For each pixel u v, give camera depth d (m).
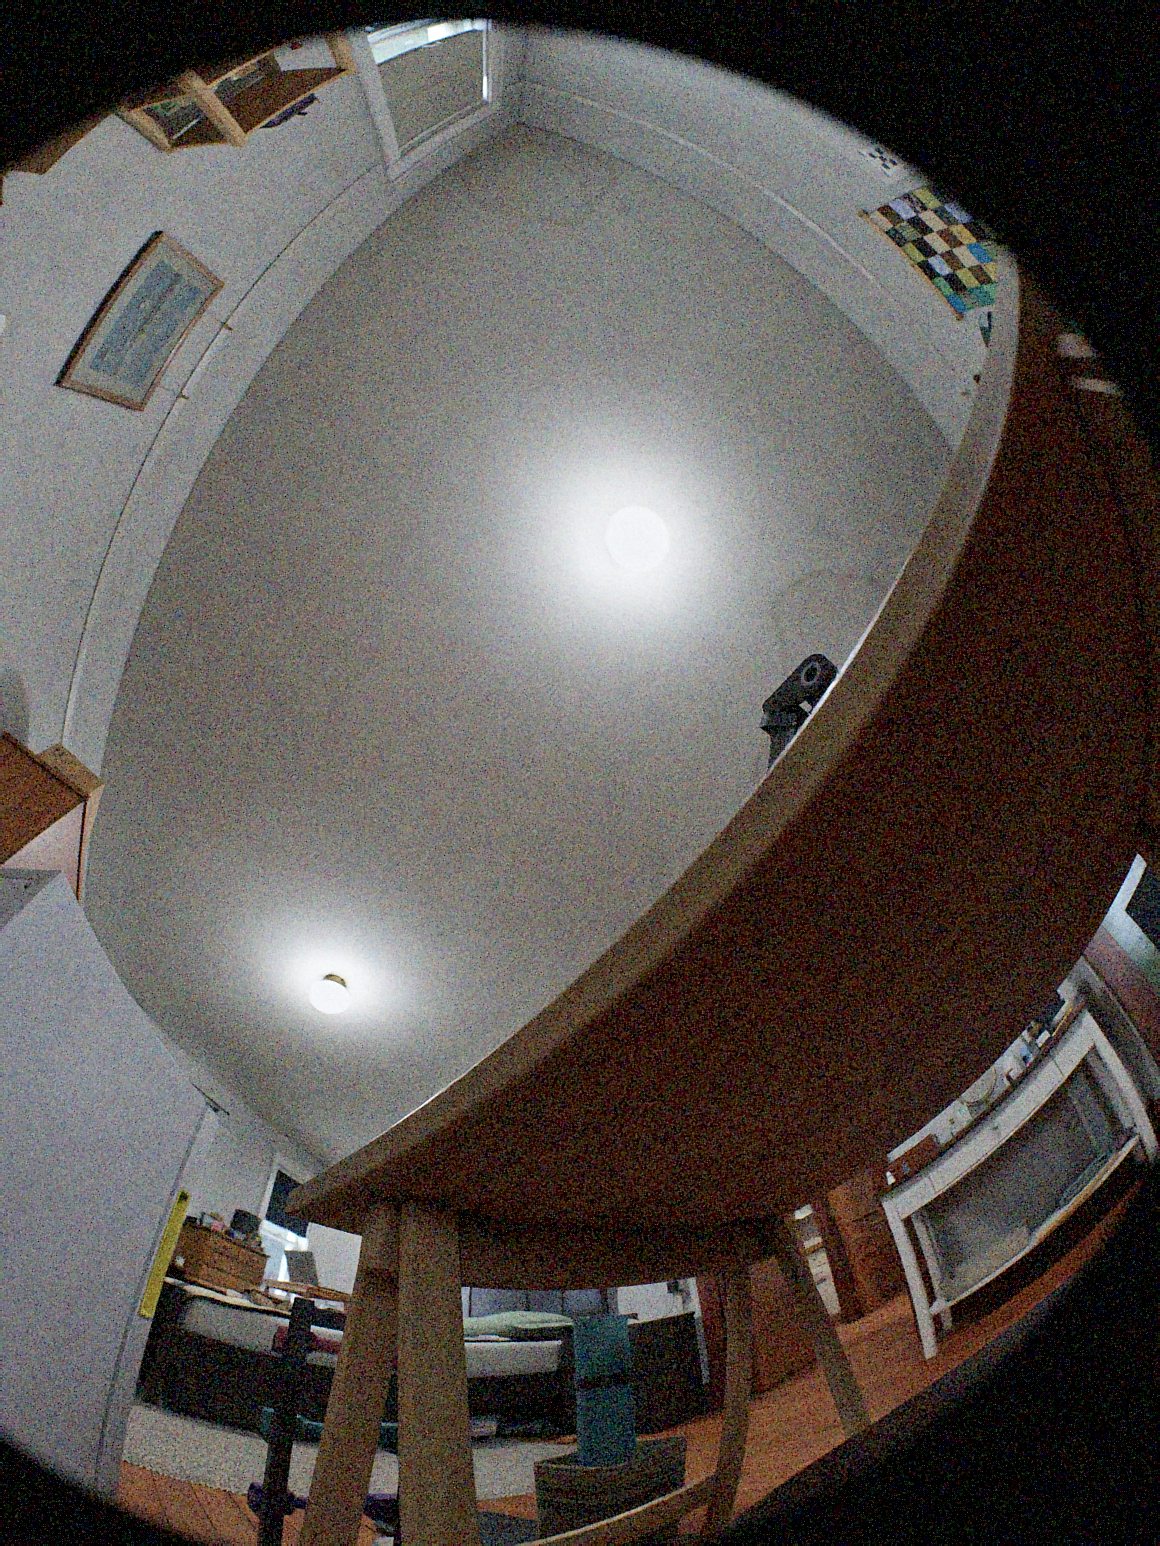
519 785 2.528
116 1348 0.169
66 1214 0.231
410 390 1.662
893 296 0.638
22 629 1.303
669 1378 0.812
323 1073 3.842
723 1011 0.192
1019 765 0.127
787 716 0.531
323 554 2.032
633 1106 0.231
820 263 0.802
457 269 1.315
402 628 2.189
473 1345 1.185
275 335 1.442
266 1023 3.551
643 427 1.685
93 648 1.884
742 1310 0.340
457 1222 0.301
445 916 2.932
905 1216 0.620
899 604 0.125
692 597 2.045
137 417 1.166
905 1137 0.355
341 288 1.363
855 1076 0.237
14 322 0.368
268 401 1.663
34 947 0.308
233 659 2.265
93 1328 0.165
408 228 1.164
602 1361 0.387
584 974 0.217
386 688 2.323
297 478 1.859
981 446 0.075
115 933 3.228
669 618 2.101
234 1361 0.726
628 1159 0.269
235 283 0.955
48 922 0.331
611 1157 0.266
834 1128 0.283
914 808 0.142
